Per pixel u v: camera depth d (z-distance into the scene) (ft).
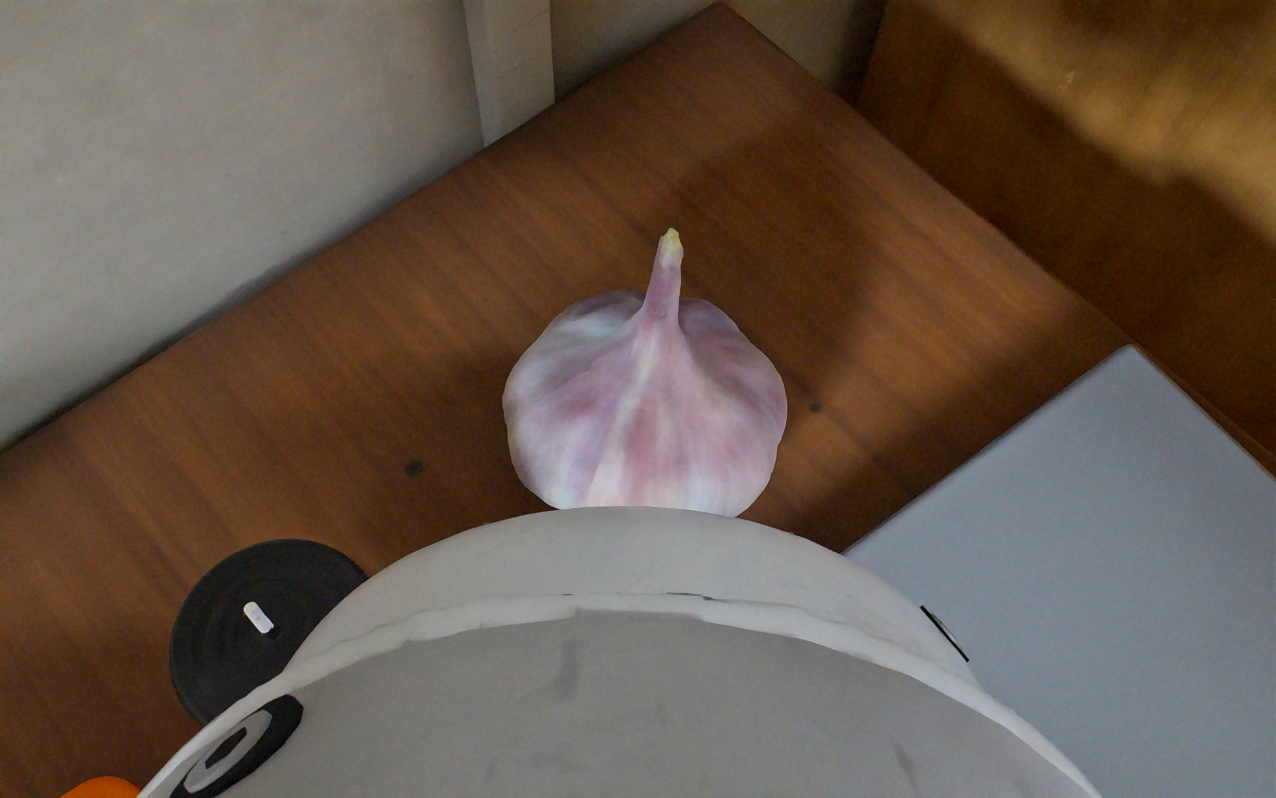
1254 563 0.732
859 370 0.874
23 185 0.717
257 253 0.918
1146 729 0.681
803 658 0.200
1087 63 1.097
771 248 0.924
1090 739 0.677
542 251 0.916
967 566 0.725
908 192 0.955
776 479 0.830
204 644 0.597
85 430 0.831
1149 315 1.236
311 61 0.810
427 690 0.189
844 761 0.171
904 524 0.737
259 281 0.945
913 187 0.957
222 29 0.737
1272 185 1.019
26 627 0.763
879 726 0.186
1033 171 1.242
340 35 0.812
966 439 0.850
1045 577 0.723
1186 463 0.763
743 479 0.728
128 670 0.752
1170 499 0.751
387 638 0.215
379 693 0.193
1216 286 1.139
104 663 0.754
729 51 1.021
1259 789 0.667
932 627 0.362
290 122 0.839
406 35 0.858
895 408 0.860
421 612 0.220
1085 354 0.887
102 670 0.752
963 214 0.946
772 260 0.919
